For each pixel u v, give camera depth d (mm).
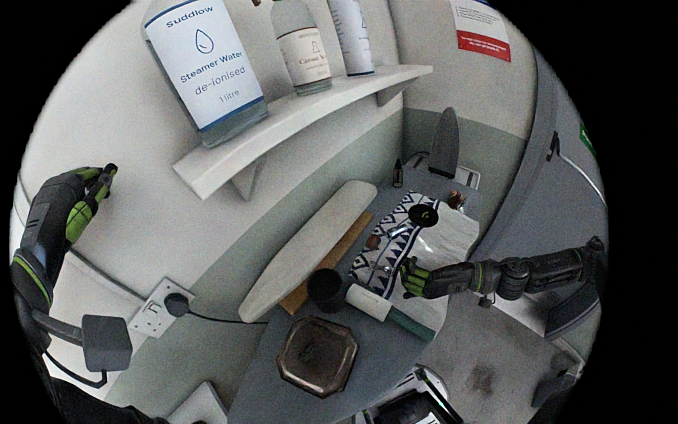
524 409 382
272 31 204
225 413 415
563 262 140
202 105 134
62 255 64
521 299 826
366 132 536
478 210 464
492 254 934
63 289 134
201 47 95
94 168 108
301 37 153
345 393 317
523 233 659
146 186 212
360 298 385
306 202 490
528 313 745
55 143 67
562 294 495
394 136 682
